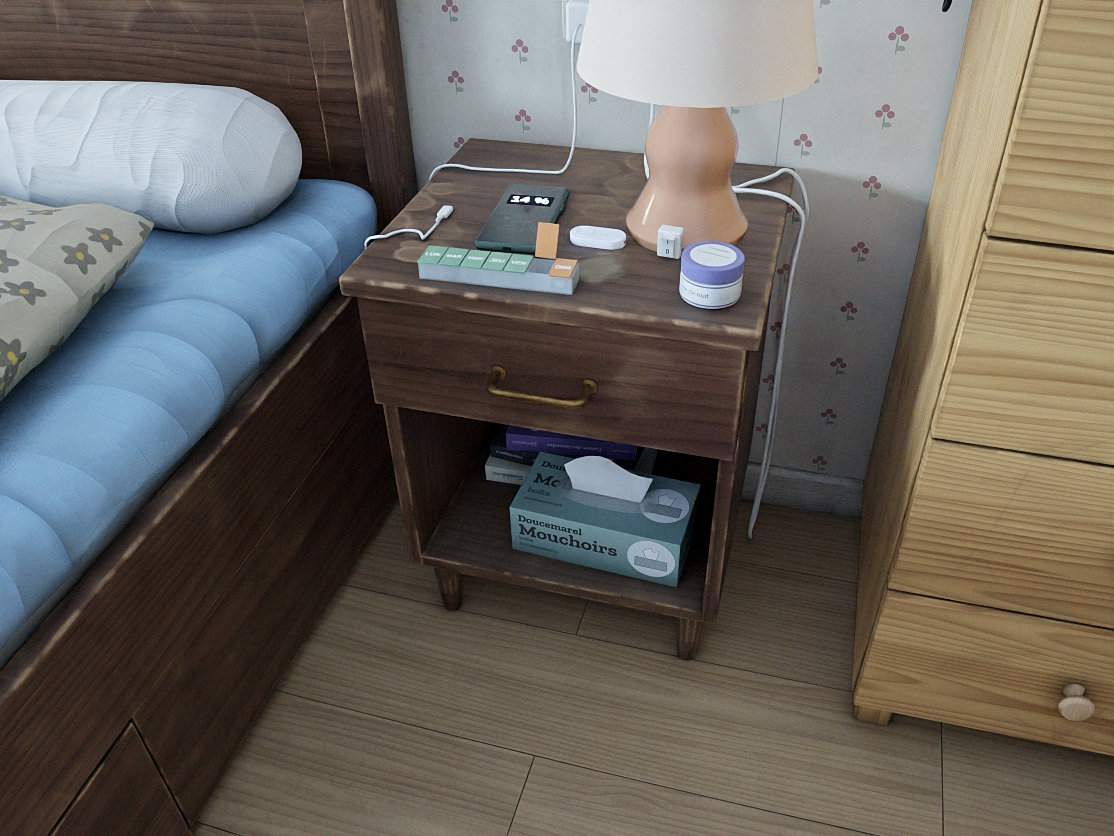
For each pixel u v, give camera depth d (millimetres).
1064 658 953
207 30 1206
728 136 915
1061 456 813
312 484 1189
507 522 1263
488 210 1054
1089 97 637
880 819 1052
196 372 939
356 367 1250
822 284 1230
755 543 1399
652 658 1238
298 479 1144
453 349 969
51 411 852
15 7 1263
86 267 928
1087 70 627
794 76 825
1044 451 815
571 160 1160
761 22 785
